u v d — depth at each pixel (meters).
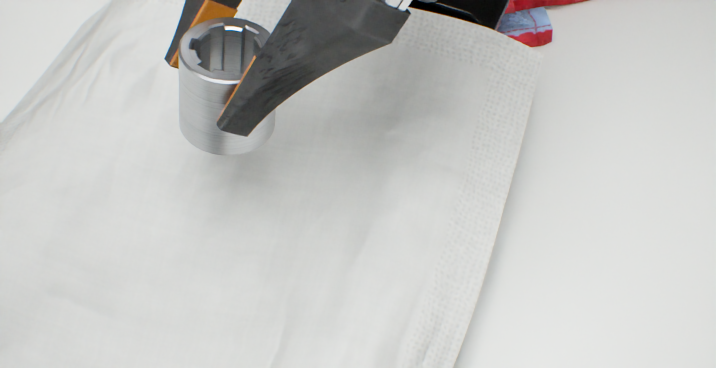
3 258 0.623
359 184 0.637
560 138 0.712
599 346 0.649
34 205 0.636
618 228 0.684
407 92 0.661
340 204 0.635
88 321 0.629
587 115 0.720
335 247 0.626
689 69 0.736
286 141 0.659
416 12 0.683
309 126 0.661
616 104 0.724
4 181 0.645
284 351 0.608
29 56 0.741
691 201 0.692
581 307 0.660
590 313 0.659
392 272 0.616
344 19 0.518
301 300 0.620
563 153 0.707
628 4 0.759
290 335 0.612
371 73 0.667
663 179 0.699
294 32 0.535
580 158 0.706
